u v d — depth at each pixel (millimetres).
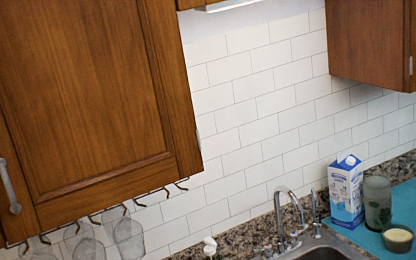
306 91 1640
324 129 1722
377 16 1403
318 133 1714
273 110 1597
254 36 1489
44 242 1033
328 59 1642
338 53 1590
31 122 934
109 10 946
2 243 963
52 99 941
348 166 1634
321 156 1750
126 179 1049
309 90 1645
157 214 1497
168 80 1033
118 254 1470
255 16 1483
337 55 1597
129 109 1018
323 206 1804
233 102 1517
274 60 1547
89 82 965
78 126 978
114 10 951
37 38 900
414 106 1903
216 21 1427
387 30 1386
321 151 1744
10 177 936
